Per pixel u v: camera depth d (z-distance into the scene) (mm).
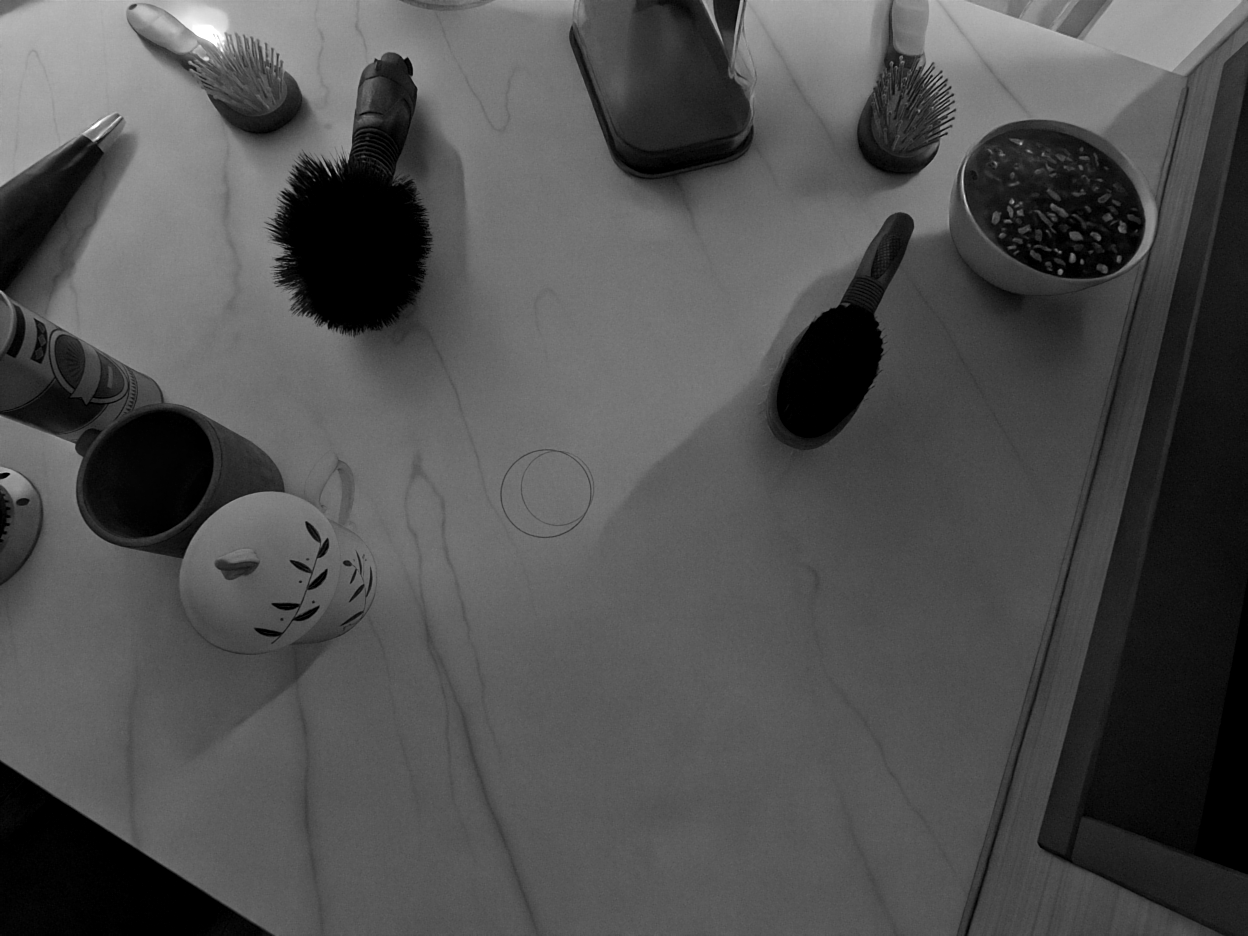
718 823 362
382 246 382
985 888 344
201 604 298
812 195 484
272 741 376
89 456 342
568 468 423
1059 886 299
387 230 384
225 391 442
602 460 425
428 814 365
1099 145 421
